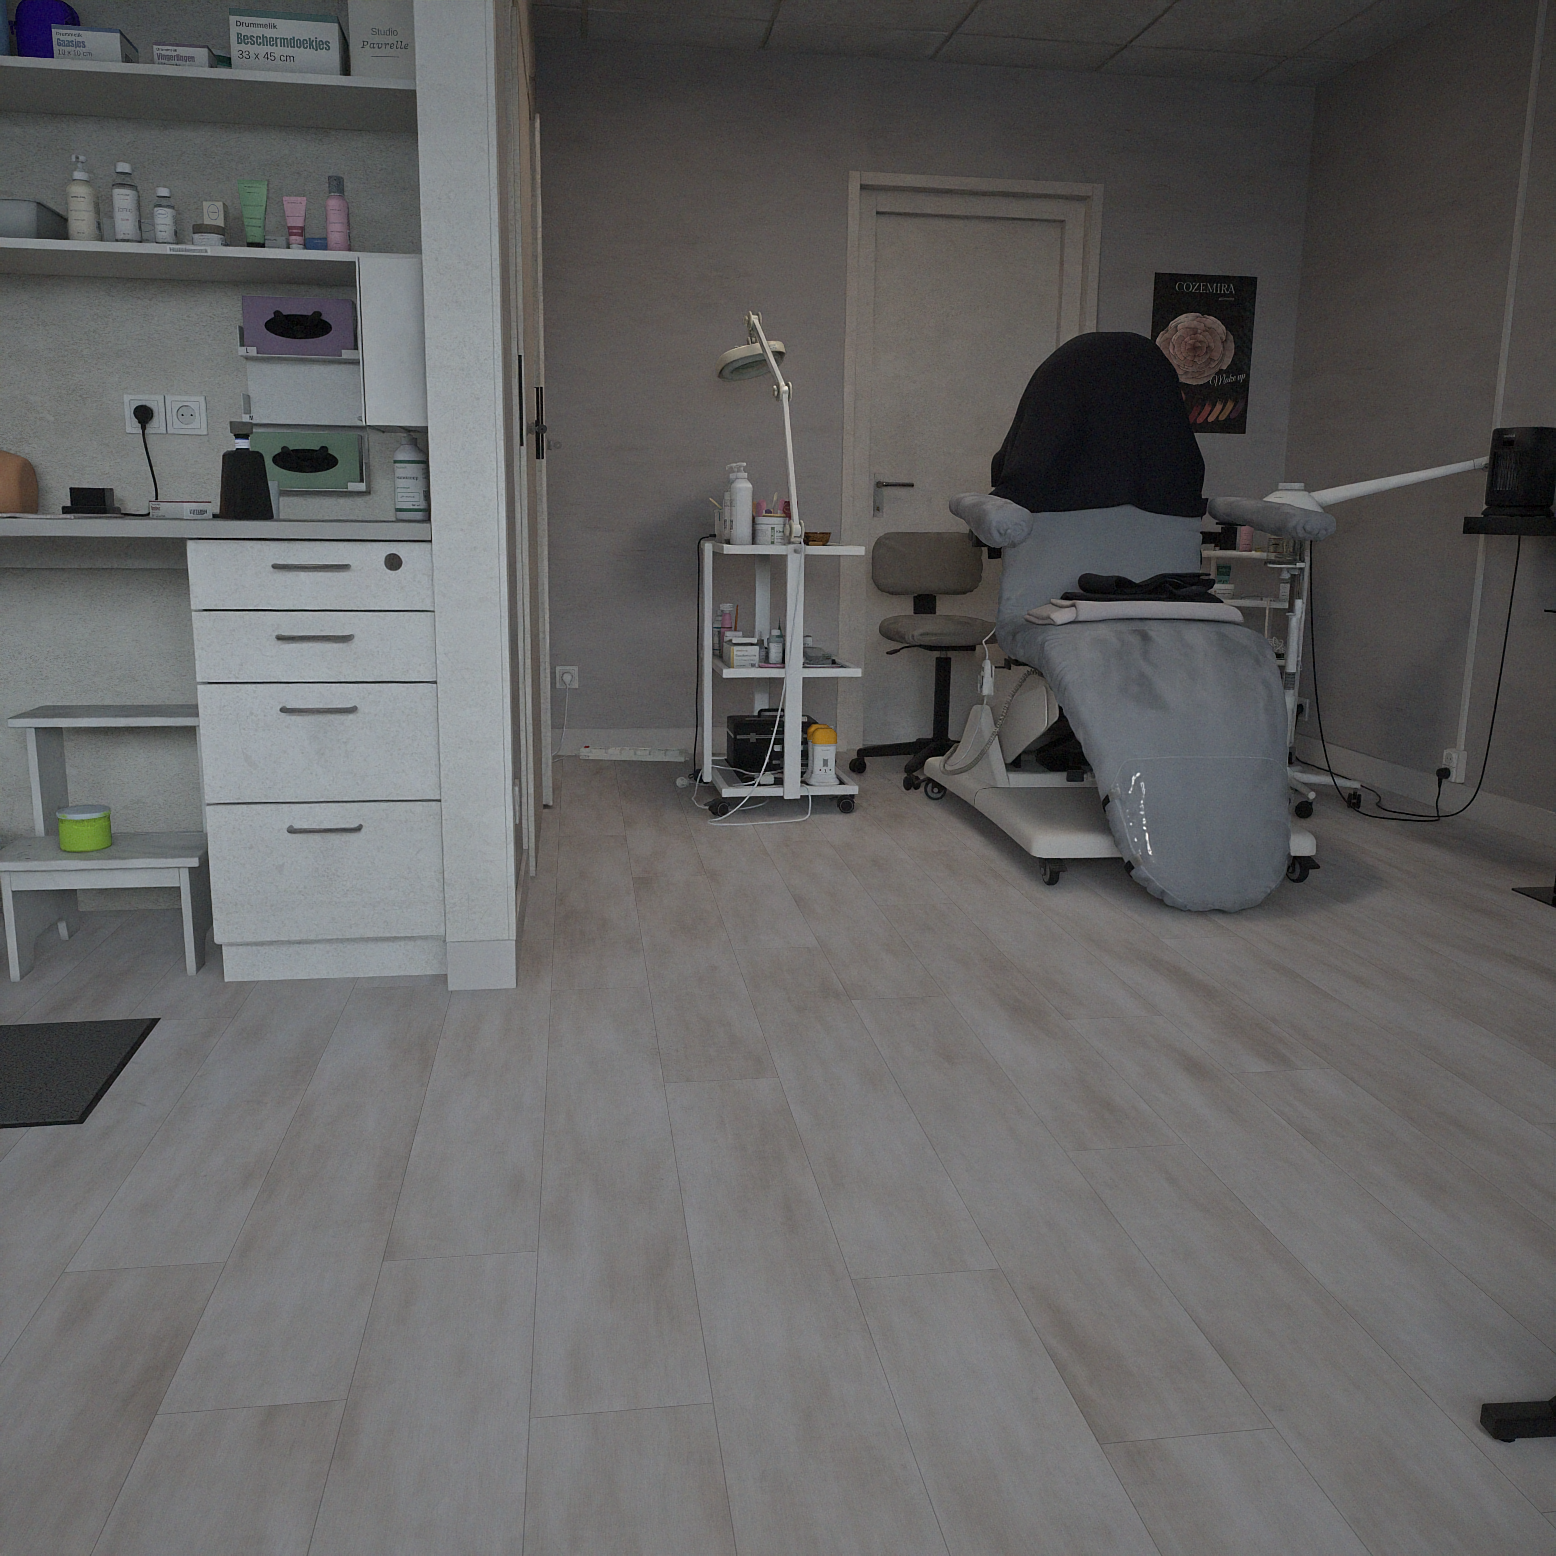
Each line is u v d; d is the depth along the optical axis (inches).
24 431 114.59
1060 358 154.02
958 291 204.22
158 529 94.54
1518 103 159.25
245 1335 60.44
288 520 103.84
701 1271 66.06
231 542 96.90
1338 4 169.76
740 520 159.37
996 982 107.52
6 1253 66.75
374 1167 75.98
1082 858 146.88
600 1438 54.07
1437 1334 61.77
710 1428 54.75
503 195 112.54
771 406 199.53
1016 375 207.95
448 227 93.51
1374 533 189.31
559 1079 88.06
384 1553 47.96
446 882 102.25
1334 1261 67.74
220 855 101.00
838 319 198.57
